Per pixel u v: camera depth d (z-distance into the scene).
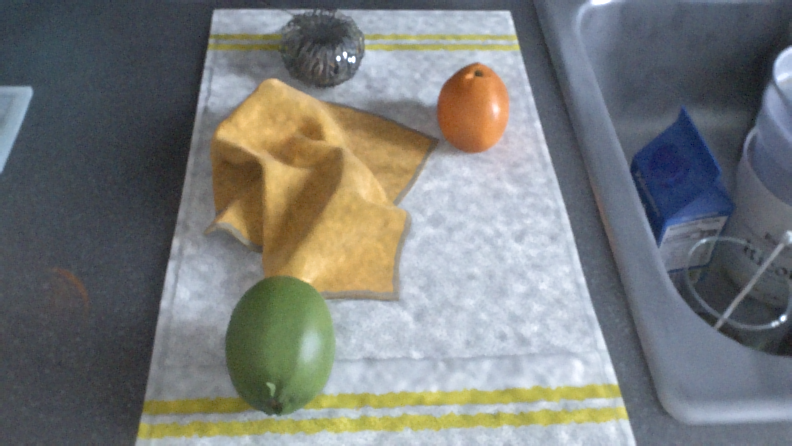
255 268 0.514
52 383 0.456
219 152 0.539
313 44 0.619
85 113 0.613
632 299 0.513
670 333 0.497
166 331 0.478
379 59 0.670
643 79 0.823
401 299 0.502
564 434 0.445
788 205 0.628
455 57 0.677
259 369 0.405
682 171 0.639
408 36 0.694
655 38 0.799
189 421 0.439
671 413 0.461
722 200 0.653
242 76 0.646
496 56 0.681
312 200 0.532
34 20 0.692
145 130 0.604
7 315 0.486
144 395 0.454
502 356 0.477
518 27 0.720
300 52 0.622
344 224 0.498
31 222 0.537
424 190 0.568
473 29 0.706
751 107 0.850
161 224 0.541
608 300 0.515
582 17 0.748
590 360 0.478
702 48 0.809
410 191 0.567
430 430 0.443
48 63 0.653
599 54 0.798
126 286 0.505
